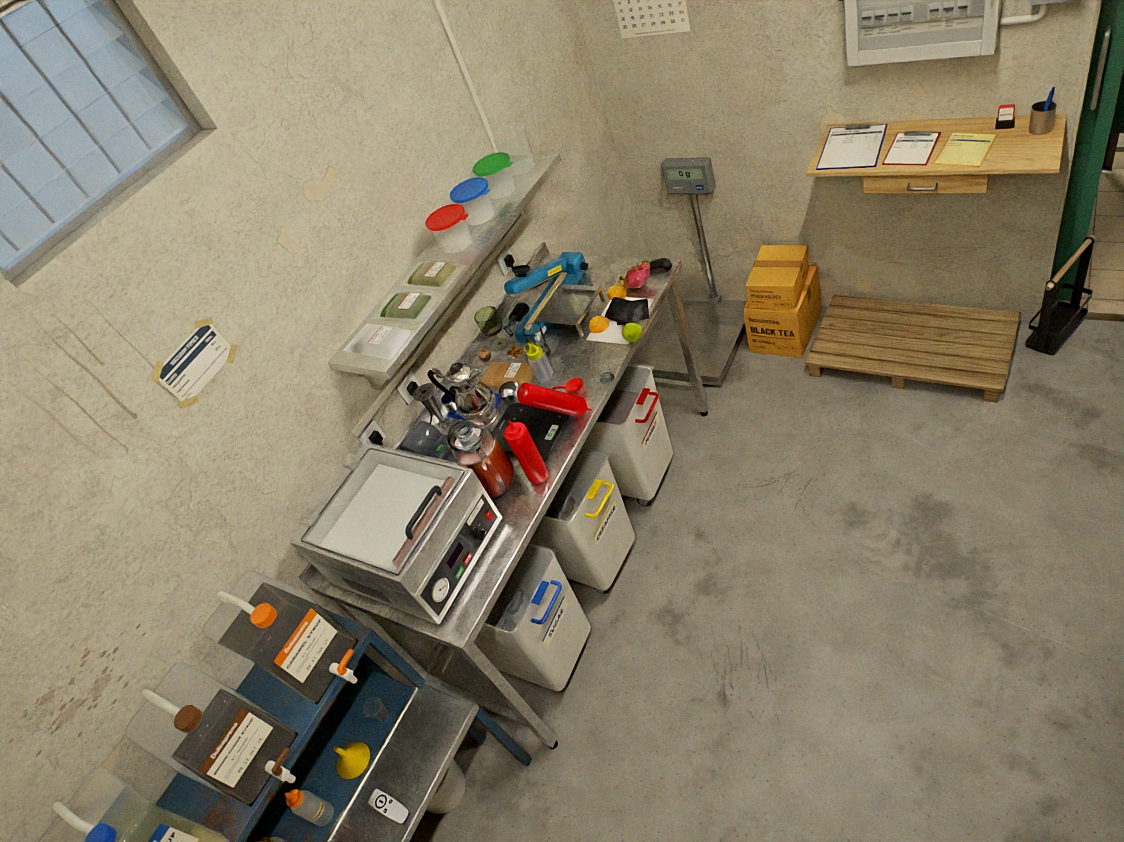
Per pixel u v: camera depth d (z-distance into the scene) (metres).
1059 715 2.148
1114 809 1.961
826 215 3.211
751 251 3.542
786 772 2.272
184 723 1.647
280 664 1.804
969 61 2.508
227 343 1.881
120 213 1.618
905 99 2.698
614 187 3.480
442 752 2.128
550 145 2.985
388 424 2.427
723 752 2.367
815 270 3.369
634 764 2.426
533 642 2.328
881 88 2.707
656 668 2.625
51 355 1.541
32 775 1.623
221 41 1.756
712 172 3.257
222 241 1.835
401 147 2.300
